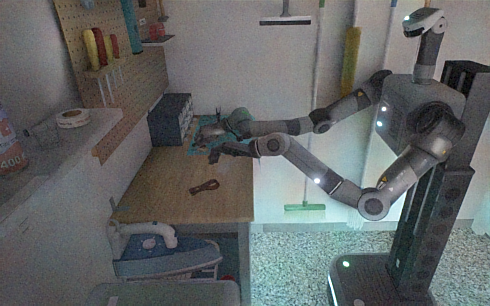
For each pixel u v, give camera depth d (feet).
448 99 3.043
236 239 4.657
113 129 3.165
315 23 5.068
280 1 4.902
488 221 6.629
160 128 4.431
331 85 5.572
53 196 2.287
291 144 3.224
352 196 3.049
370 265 5.322
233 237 4.807
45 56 2.228
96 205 2.927
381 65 5.173
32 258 2.053
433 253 4.221
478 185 6.714
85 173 2.746
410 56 5.352
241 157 4.245
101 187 3.033
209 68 5.383
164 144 4.557
